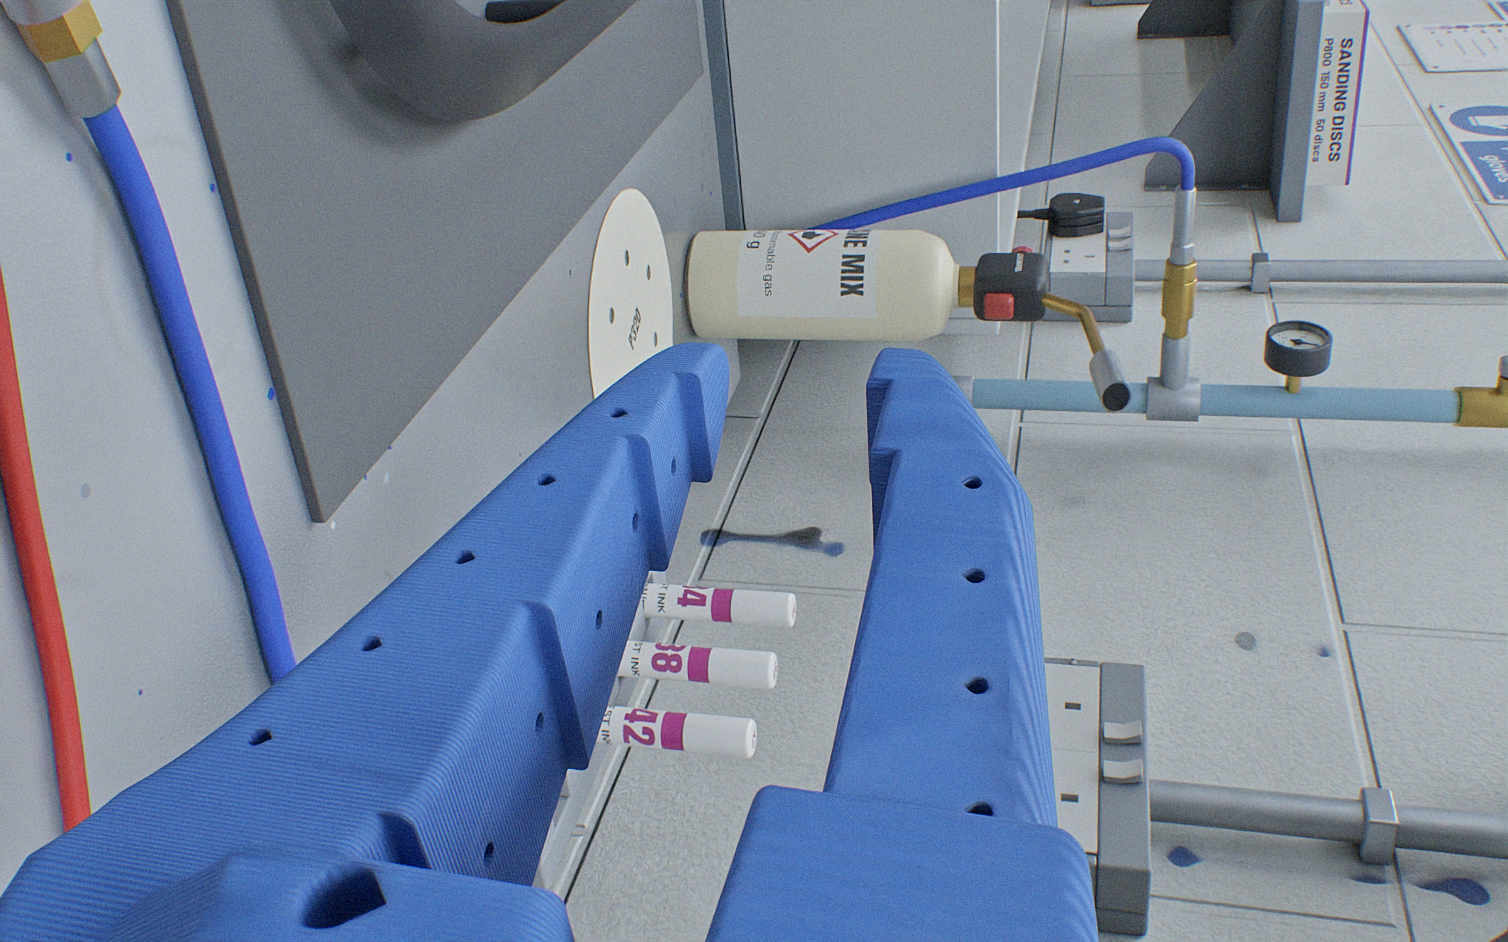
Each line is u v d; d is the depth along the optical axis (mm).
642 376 118
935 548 97
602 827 750
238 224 419
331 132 465
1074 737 707
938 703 85
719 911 60
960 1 925
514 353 632
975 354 1173
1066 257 1216
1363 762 729
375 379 499
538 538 101
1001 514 99
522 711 95
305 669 92
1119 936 653
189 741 410
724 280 881
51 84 348
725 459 1070
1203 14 1898
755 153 1015
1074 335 1183
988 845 63
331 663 92
